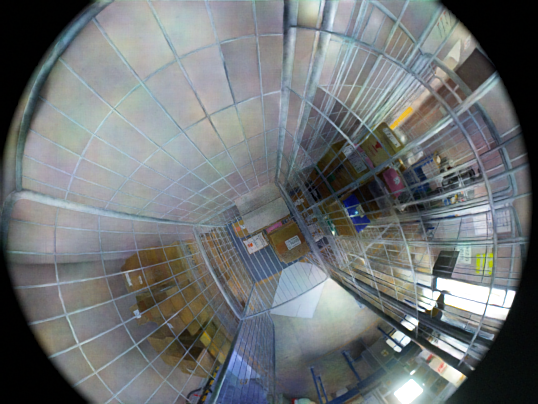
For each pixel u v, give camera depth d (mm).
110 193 216
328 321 1131
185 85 150
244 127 358
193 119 239
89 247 246
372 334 910
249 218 470
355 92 332
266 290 1326
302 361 929
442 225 849
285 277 1350
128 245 569
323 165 517
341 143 405
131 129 147
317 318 1165
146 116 152
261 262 1242
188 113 216
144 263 504
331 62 189
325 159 498
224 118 289
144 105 129
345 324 1076
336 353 906
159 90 125
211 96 207
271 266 1226
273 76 215
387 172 464
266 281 1355
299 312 1209
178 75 122
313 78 192
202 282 881
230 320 839
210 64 134
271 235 451
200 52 101
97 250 321
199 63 121
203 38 77
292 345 1057
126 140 156
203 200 688
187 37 62
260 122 367
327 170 509
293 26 64
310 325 1142
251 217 471
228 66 154
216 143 364
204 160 406
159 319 444
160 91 128
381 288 1153
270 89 254
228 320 816
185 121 231
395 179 434
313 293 1268
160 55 66
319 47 111
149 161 256
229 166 526
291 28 70
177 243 856
